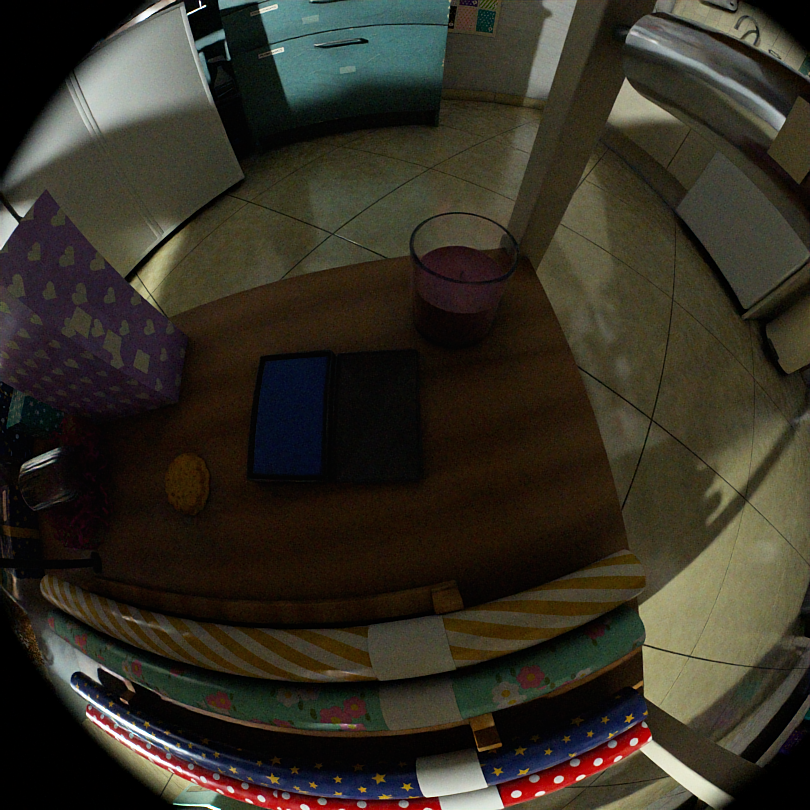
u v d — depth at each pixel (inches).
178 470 7.11
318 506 7.95
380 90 28.29
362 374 9.40
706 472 20.13
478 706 4.52
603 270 26.98
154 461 7.48
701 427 21.69
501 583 7.63
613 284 26.40
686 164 28.34
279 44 15.45
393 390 9.31
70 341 3.27
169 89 9.68
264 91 21.78
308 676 4.44
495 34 29.79
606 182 36.04
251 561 7.00
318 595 6.96
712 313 27.89
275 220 25.86
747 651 12.62
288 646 4.85
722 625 14.50
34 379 2.99
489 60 36.54
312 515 7.83
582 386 10.17
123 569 5.52
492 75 40.53
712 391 23.36
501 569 7.79
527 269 11.94
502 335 10.57
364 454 8.53
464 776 3.42
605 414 21.11
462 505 8.40
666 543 17.71
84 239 3.10
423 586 7.41
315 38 16.68
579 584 6.17
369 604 6.72
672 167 31.35
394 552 7.73
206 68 18.47
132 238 19.09
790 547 17.30
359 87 26.88
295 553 7.34
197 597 5.95
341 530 7.78
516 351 10.39
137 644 3.32
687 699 11.42
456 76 40.32
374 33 18.51
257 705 3.73
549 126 6.60
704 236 30.52
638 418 21.29
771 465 21.13
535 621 5.54
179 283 22.13
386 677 4.77
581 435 9.50
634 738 3.76
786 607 14.05
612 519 8.54
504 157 34.43
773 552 17.18
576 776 3.13
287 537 7.48
